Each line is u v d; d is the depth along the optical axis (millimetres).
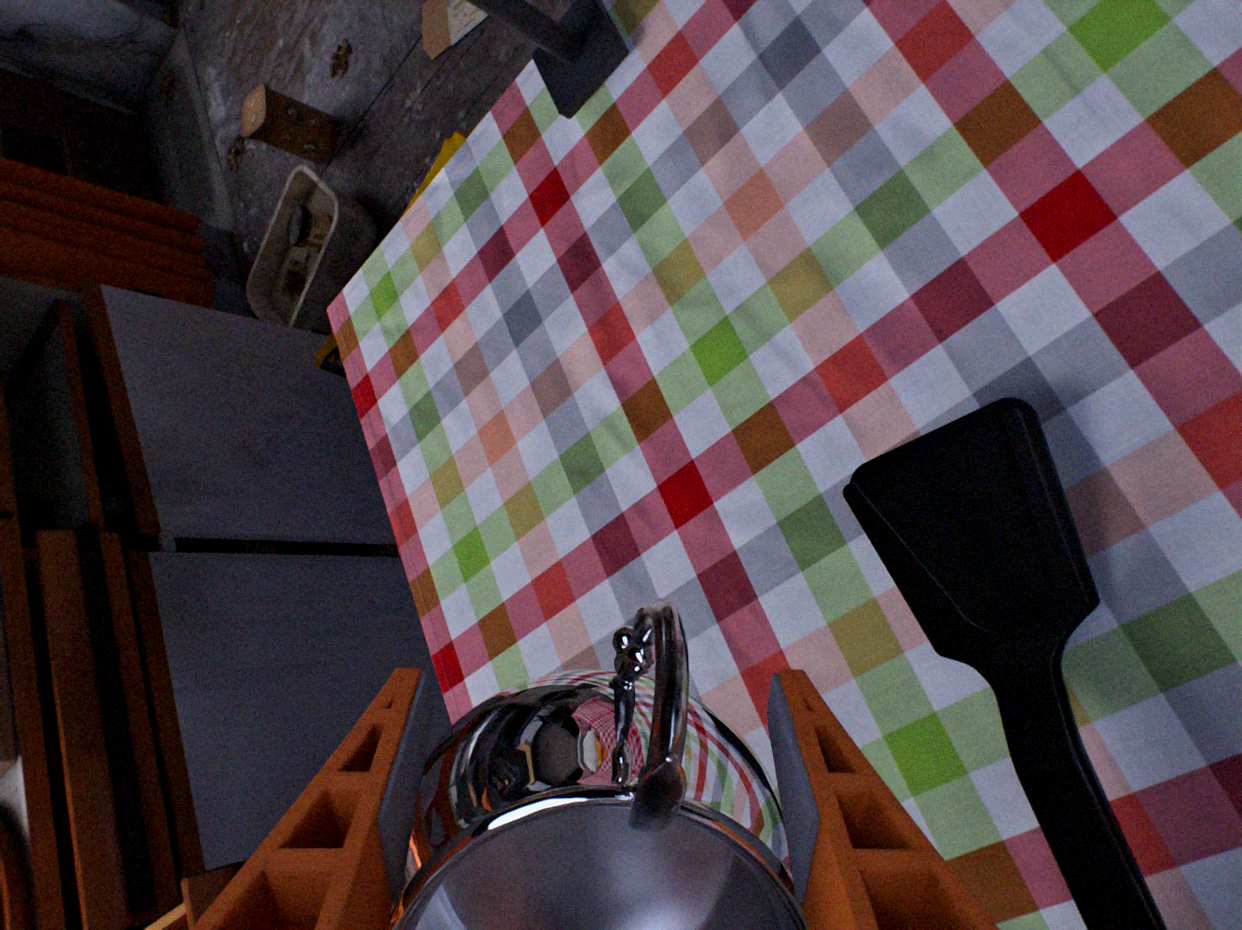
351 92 2338
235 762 1284
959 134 440
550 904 183
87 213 2224
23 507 1575
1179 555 367
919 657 431
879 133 467
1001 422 403
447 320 682
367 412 738
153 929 951
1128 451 382
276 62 2607
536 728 148
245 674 1368
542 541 598
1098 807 350
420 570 677
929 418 438
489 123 670
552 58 614
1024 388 411
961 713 417
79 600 1199
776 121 508
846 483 463
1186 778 359
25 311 1555
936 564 422
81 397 1483
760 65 519
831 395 472
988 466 407
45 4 2851
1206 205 371
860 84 477
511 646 608
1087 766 363
